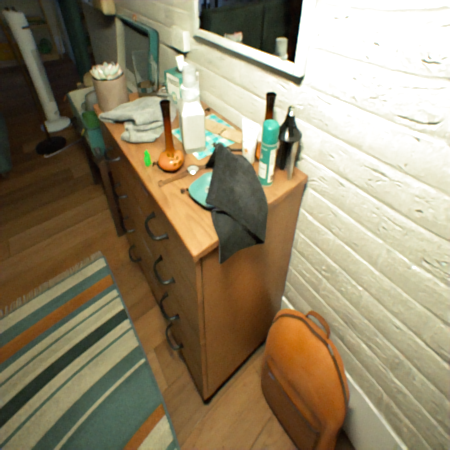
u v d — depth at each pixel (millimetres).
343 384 843
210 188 690
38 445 1085
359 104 639
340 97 674
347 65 636
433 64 514
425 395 754
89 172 2266
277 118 877
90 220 1867
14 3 4263
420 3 508
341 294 870
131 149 945
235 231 674
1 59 4199
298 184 798
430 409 760
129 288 1489
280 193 761
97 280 1521
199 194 756
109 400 1130
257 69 890
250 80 934
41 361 1251
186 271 736
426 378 735
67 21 3027
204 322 798
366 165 668
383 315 761
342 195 753
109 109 1139
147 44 1522
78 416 1110
